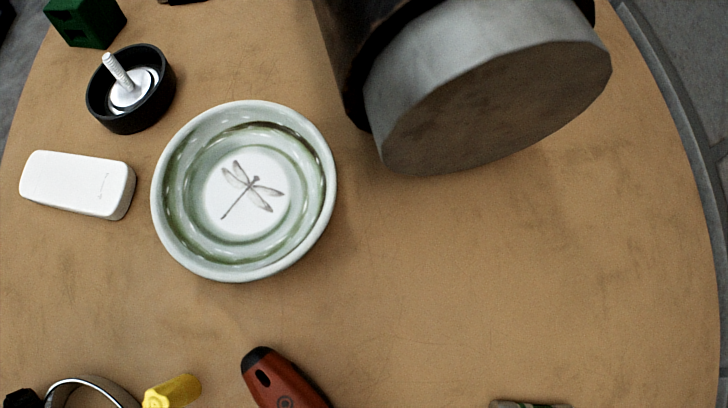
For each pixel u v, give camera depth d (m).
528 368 0.162
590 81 0.103
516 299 0.173
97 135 0.186
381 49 0.104
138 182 0.178
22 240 0.160
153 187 0.154
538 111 0.120
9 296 0.148
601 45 0.084
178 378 0.137
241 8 0.223
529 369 0.162
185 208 0.165
